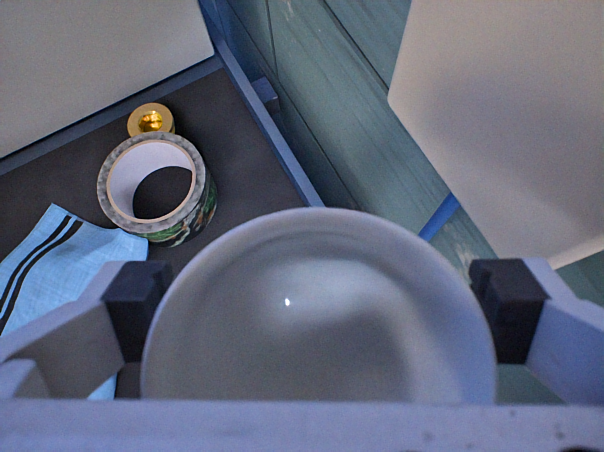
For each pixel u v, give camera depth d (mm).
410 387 110
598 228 117
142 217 449
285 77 525
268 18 468
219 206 448
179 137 416
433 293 93
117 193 420
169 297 83
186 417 53
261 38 539
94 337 87
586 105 101
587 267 197
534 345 87
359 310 123
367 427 51
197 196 396
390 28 252
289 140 696
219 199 450
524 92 117
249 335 122
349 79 345
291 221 84
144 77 468
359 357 123
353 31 297
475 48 126
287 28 426
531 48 108
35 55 384
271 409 54
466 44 129
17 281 416
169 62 467
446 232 319
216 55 506
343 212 83
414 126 184
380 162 372
